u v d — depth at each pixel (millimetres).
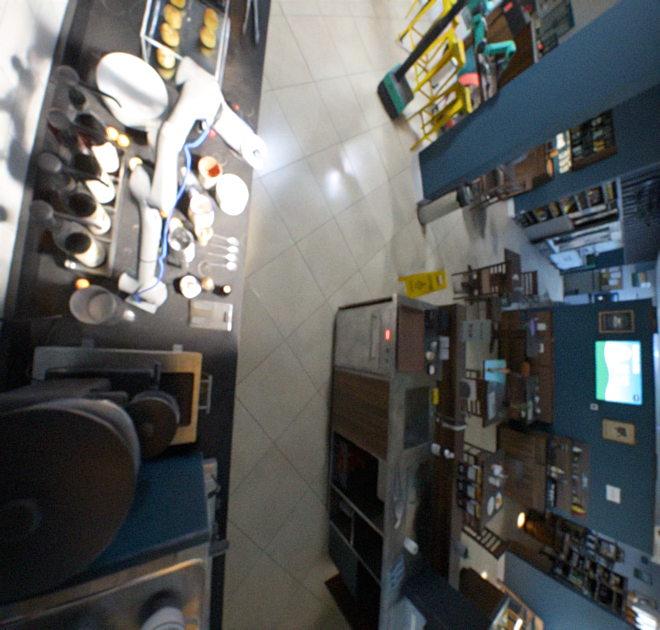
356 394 1893
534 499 4095
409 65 2580
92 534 268
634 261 7519
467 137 2616
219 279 922
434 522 1768
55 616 336
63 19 596
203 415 873
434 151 2970
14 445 233
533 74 2045
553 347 4387
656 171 3897
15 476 230
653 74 1524
